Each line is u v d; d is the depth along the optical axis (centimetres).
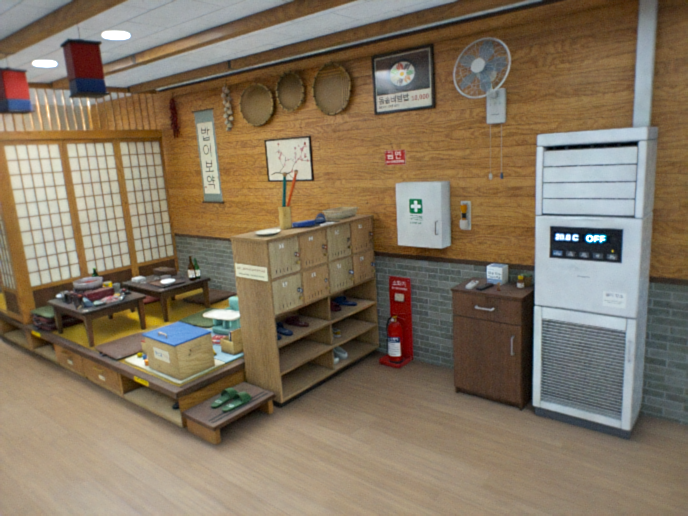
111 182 574.2
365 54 414.0
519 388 343.6
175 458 319.0
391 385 398.3
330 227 392.8
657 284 313.5
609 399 313.6
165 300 491.0
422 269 420.2
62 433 358.3
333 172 460.1
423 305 426.7
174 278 526.2
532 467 287.7
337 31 375.9
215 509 270.1
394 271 438.7
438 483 279.3
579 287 305.7
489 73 330.4
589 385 320.0
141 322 474.6
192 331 374.0
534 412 345.5
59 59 409.4
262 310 361.1
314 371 414.0
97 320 515.9
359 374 421.7
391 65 399.7
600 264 295.6
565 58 321.2
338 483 284.8
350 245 416.2
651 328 320.5
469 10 311.6
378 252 444.7
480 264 385.4
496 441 314.9
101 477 304.6
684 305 306.6
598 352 313.6
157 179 617.6
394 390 389.8
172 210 638.5
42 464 322.0
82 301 458.0
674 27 283.3
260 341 369.6
